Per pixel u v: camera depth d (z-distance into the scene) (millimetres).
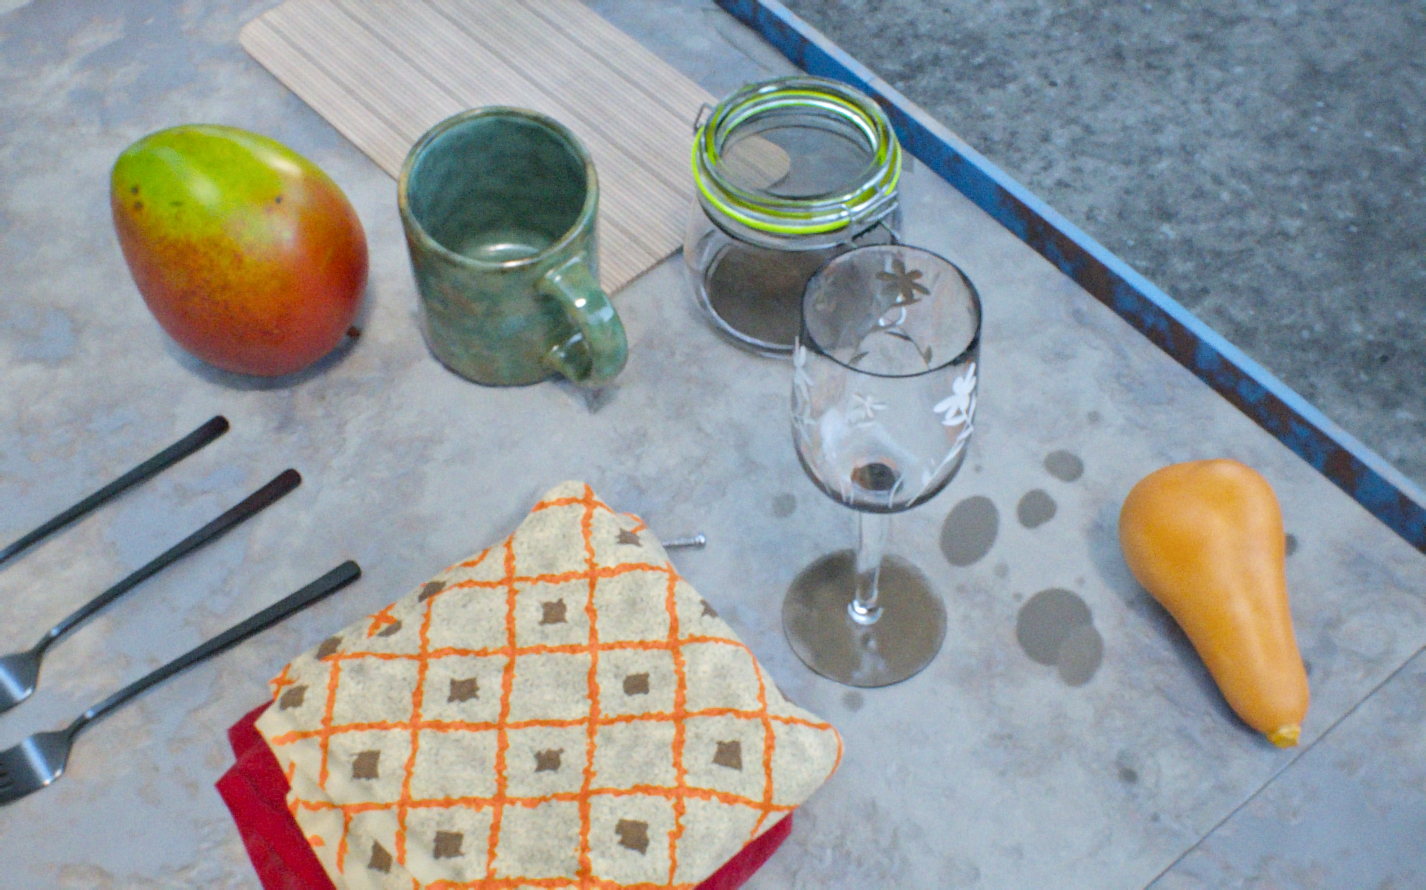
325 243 780
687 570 769
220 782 685
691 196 911
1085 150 2094
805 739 651
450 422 826
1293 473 792
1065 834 686
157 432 827
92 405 839
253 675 742
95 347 862
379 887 620
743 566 770
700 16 1010
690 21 1007
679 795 622
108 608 765
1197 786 697
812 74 969
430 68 982
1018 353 842
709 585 764
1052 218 862
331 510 795
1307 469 794
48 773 712
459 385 840
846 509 787
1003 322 855
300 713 662
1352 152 2080
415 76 978
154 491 805
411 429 824
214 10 1027
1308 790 694
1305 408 783
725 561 772
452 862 617
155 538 788
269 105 972
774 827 667
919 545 774
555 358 813
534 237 862
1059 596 754
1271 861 676
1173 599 712
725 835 628
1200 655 713
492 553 700
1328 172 2059
